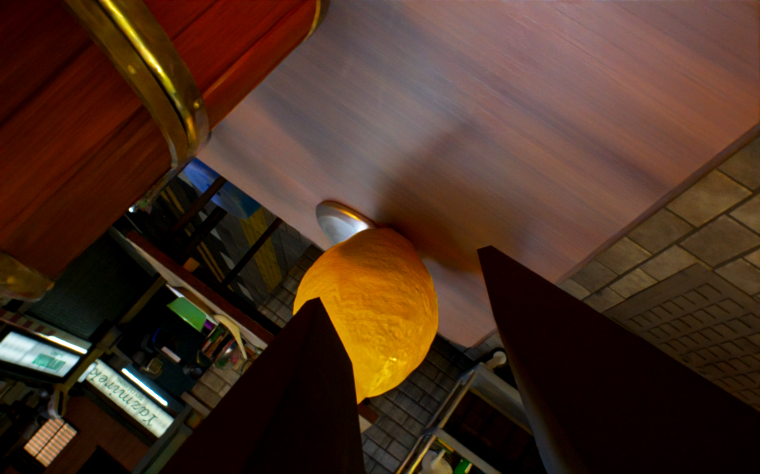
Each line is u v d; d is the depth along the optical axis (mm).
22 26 123
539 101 165
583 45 140
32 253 147
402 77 197
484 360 3431
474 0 150
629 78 140
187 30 148
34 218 140
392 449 3431
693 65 127
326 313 69
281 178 360
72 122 136
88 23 130
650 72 135
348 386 69
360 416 1470
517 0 142
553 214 206
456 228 264
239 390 55
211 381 3478
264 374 56
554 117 166
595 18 132
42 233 145
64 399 2198
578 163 176
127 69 140
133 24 136
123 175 158
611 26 131
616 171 168
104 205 161
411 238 307
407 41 180
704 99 132
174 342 2158
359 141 254
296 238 3913
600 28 134
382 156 252
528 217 218
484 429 3497
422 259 321
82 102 136
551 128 171
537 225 219
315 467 54
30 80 126
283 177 357
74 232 157
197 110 166
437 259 308
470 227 254
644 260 1679
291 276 3703
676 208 1423
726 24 115
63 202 145
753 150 1156
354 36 195
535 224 219
